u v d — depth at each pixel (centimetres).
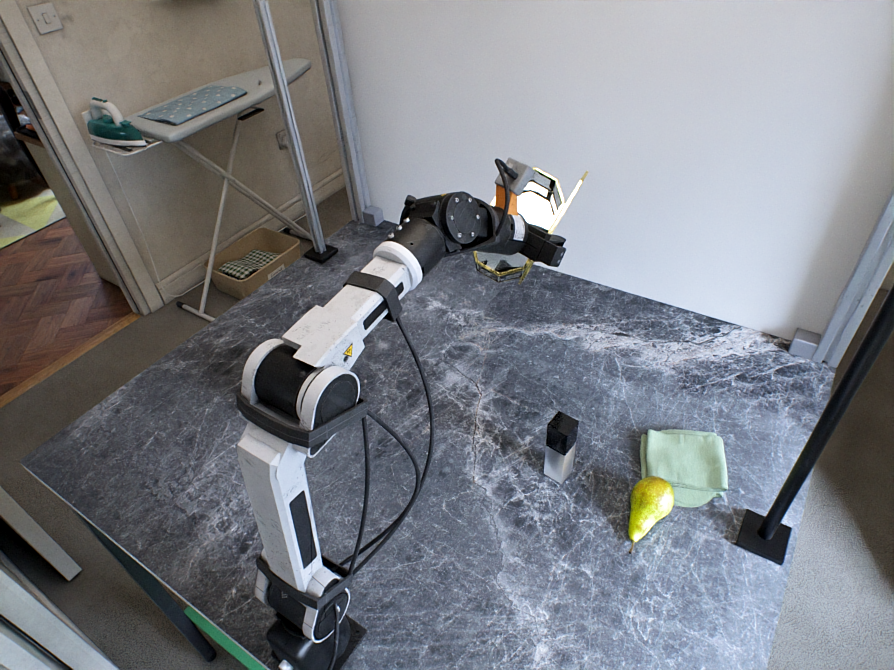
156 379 114.5
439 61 117.3
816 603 160.7
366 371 112.1
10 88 569.1
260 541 86.7
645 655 71.6
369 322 57.1
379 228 151.4
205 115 228.1
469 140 124.5
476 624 75.7
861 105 83.4
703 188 102.9
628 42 95.7
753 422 96.9
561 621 75.3
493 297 126.6
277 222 328.9
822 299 102.7
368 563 83.0
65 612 173.2
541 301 124.5
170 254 280.3
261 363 53.8
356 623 76.4
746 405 99.7
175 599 173.9
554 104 109.1
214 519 90.0
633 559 80.8
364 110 135.9
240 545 86.4
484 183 129.0
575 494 89.0
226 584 82.1
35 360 260.4
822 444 66.5
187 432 103.7
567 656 72.1
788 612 159.4
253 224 315.8
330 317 55.3
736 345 110.6
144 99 246.1
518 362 111.2
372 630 76.0
